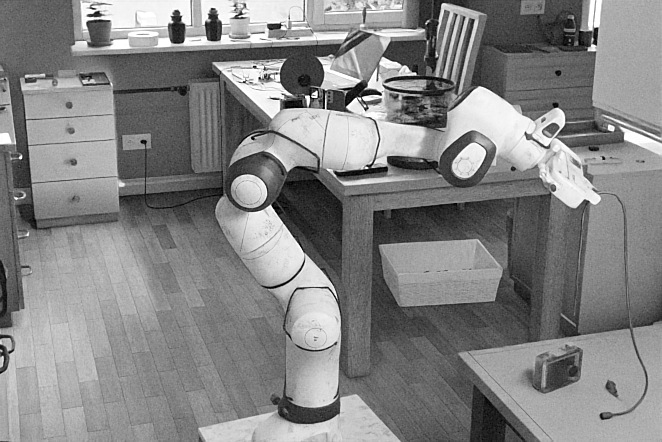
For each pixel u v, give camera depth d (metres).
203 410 3.543
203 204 5.600
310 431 2.142
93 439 3.362
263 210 2.012
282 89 4.867
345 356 3.767
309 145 1.902
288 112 1.926
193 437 3.379
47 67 5.395
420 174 3.605
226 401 3.602
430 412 3.546
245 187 1.892
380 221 5.370
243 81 4.991
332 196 5.751
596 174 3.797
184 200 5.661
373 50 4.963
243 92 4.816
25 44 5.325
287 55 5.770
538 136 1.871
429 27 4.646
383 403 3.600
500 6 6.070
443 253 4.675
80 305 4.347
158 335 4.086
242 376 3.774
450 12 5.512
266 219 2.011
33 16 5.293
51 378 3.746
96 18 5.406
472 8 6.020
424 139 2.007
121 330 4.125
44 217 5.174
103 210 5.255
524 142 1.873
